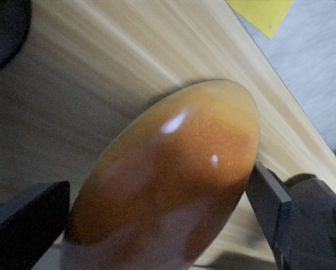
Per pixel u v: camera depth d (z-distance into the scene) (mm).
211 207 52
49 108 61
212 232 57
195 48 74
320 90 1138
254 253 153
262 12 787
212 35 75
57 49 57
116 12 60
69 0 54
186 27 70
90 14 57
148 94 73
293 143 123
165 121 52
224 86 64
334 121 1321
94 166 53
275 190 66
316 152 138
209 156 50
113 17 60
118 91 68
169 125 51
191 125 51
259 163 88
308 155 135
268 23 817
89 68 62
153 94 74
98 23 59
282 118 110
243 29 80
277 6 806
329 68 1102
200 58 77
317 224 51
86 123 68
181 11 68
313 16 919
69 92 62
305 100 1114
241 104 63
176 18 68
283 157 124
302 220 51
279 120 109
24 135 61
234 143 56
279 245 59
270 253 165
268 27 818
